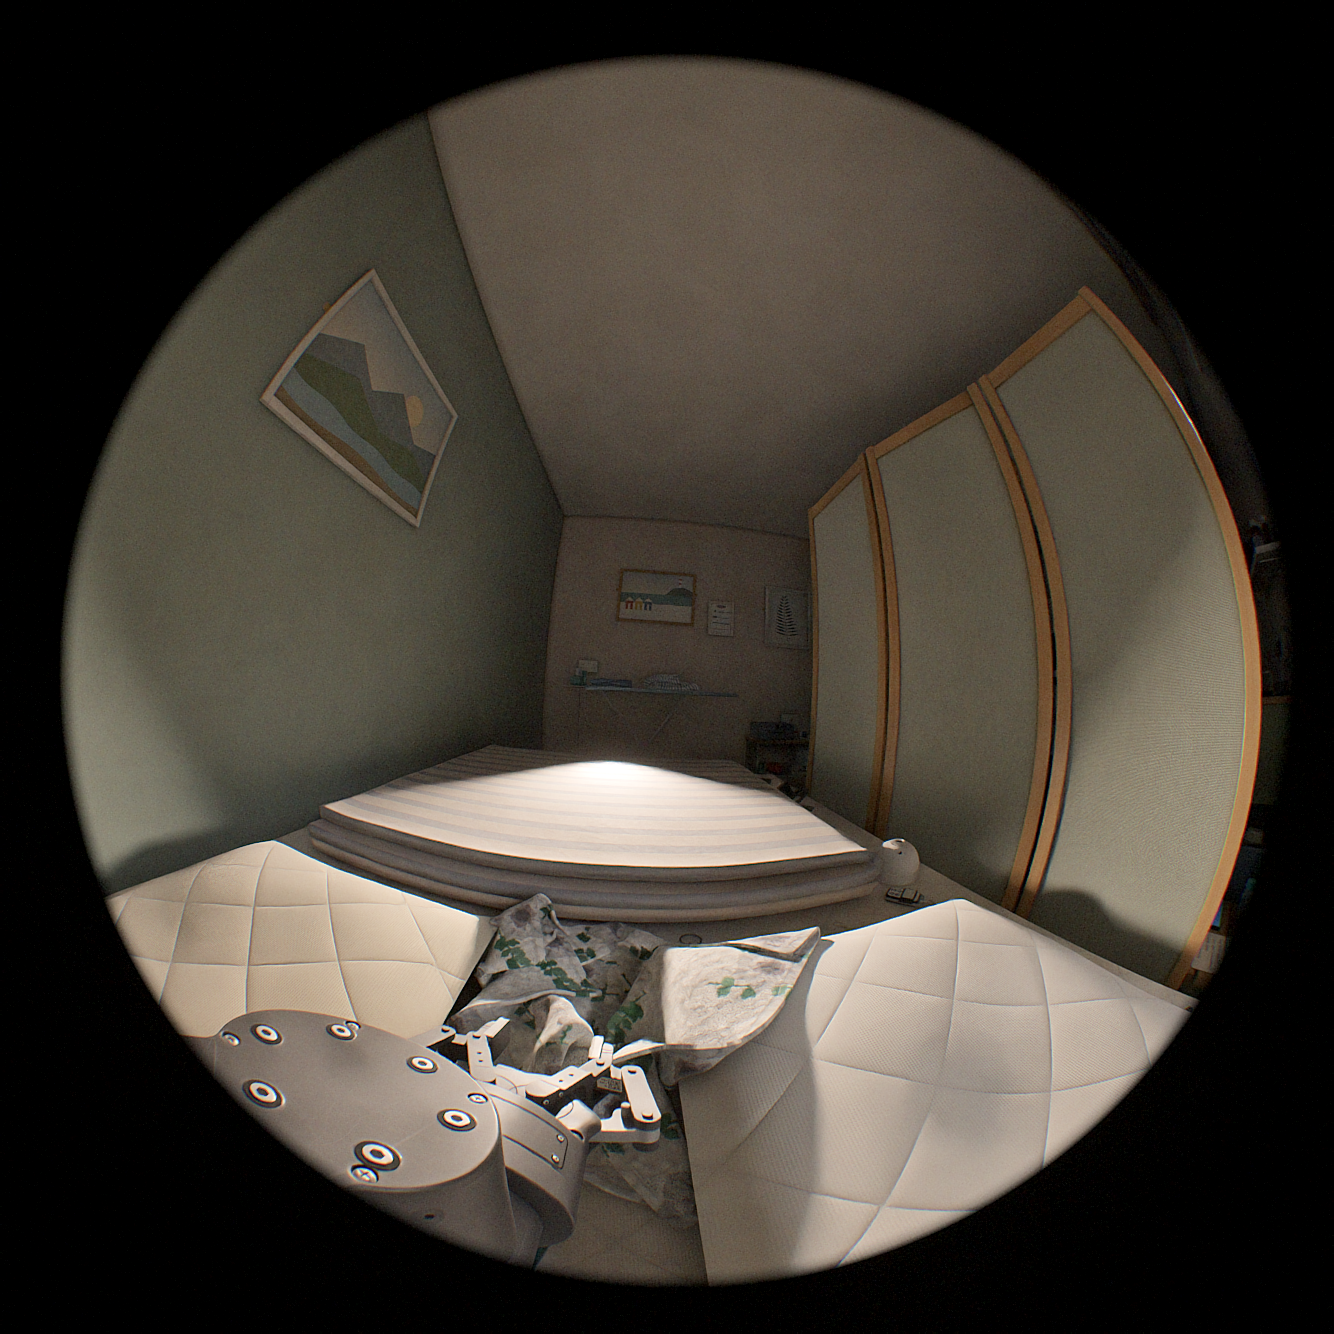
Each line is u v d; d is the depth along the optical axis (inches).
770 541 114.72
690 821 25.94
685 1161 2.68
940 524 26.46
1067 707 14.62
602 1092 3.65
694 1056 5.16
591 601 107.31
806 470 76.26
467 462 42.63
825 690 47.33
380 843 15.24
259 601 13.15
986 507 21.22
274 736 15.14
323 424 14.36
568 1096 2.86
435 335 23.07
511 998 8.06
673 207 15.98
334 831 14.14
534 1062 5.33
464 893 14.69
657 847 20.75
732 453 73.39
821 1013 6.14
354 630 25.82
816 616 50.38
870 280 22.51
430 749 41.80
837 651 44.53
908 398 44.07
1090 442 8.98
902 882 19.14
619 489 92.28
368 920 7.18
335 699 23.31
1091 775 11.74
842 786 40.28
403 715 35.47
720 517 107.23
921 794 27.50
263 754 13.68
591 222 17.58
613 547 109.04
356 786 25.55
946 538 25.98
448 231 11.80
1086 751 12.56
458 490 42.28
